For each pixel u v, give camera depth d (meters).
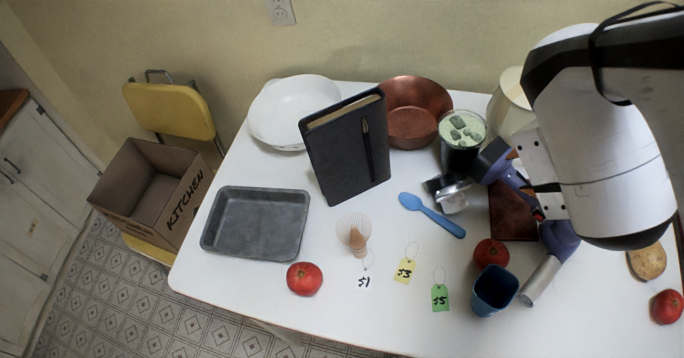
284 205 0.776
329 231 0.728
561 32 0.233
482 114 0.842
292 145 0.787
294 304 0.651
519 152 0.429
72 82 1.373
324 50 0.944
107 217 1.129
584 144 0.227
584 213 0.242
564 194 0.265
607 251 0.600
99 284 1.630
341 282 0.663
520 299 0.559
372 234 0.710
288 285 0.629
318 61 0.981
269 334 1.398
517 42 0.761
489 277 0.567
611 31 0.141
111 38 1.084
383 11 0.801
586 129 0.223
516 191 0.622
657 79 0.101
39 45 1.200
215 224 0.757
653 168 0.204
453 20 0.769
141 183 1.299
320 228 0.734
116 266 1.681
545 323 0.554
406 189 0.756
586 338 0.521
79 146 1.631
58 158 1.543
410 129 0.843
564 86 0.217
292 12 0.859
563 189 0.264
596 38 0.146
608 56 0.139
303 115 0.918
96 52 1.163
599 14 0.629
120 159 1.180
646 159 0.205
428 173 0.770
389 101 0.868
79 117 1.510
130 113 1.459
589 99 0.214
